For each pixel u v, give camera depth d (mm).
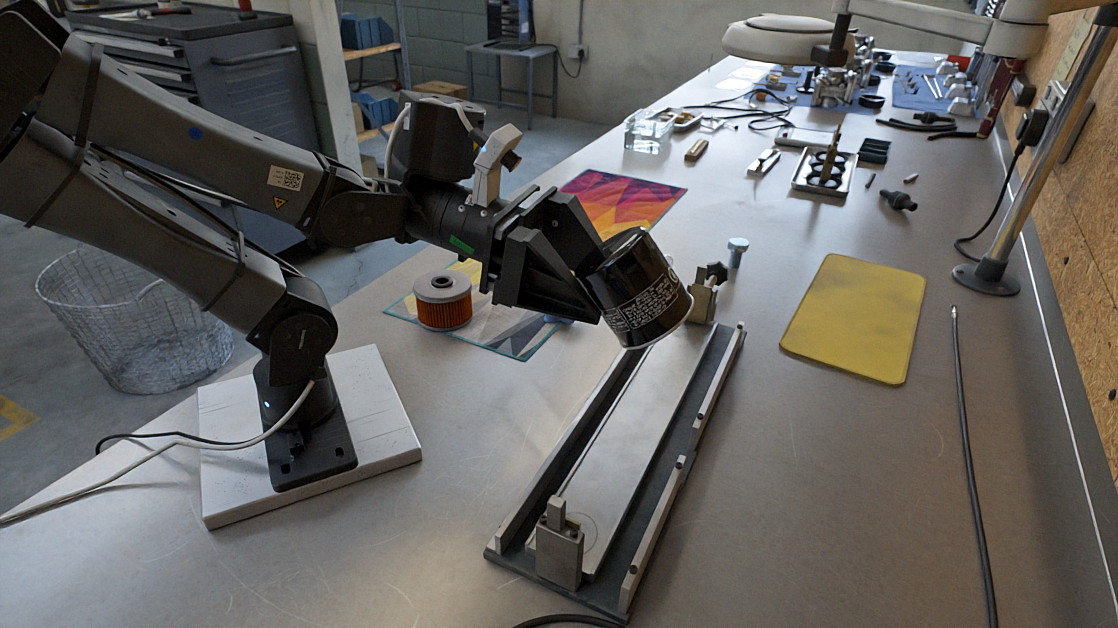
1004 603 484
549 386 692
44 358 2149
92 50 403
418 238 569
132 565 495
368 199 501
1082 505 567
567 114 4798
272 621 458
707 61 4117
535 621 457
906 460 609
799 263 952
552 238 580
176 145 420
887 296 868
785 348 757
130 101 395
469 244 541
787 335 781
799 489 575
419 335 769
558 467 574
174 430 622
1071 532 542
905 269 943
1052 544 531
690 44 4115
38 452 1785
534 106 4901
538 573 480
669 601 478
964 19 597
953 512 557
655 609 473
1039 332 805
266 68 2257
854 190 1213
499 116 4797
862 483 583
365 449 581
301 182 472
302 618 461
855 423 652
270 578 487
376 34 2745
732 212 1110
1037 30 536
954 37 612
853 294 870
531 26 4428
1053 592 493
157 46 2043
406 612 466
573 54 4493
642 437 598
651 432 604
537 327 787
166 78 2122
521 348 748
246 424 606
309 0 2259
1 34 345
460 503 553
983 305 859
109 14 2270
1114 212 675
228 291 486
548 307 528
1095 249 693
